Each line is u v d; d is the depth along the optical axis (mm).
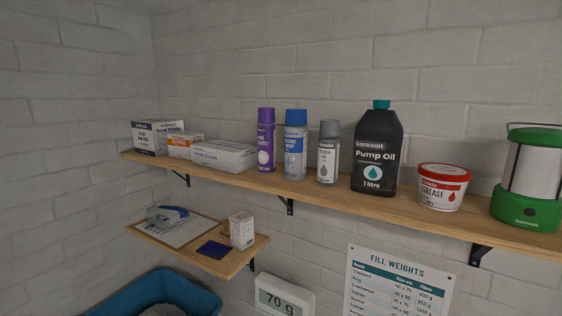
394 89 647
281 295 806
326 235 842
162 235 963
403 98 641
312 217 855
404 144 662
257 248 897
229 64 894
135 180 1089
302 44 744
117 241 1053
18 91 740
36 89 774
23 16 730
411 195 594
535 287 586
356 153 588
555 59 493
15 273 783
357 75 685
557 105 505
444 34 572
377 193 581
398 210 517
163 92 1108
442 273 679
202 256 850
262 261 1020
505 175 478
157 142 924
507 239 417
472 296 657
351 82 697
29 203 792
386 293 773
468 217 490
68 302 921
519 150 444
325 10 691
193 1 916
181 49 998
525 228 448
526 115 531
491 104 556
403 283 740
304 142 671
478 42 545
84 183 919
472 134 585
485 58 545
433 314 715
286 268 963
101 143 953
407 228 704
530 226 442
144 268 1180
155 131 912
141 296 1114
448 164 559
